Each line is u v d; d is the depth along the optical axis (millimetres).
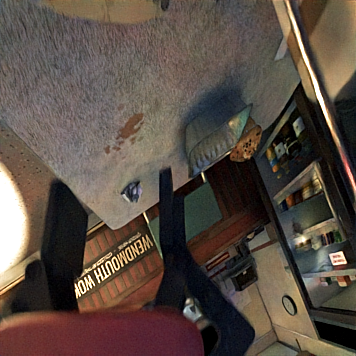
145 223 1947
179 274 94
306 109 1069
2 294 1938
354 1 106
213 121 361
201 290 97
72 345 76
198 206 976
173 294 92
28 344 78
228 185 1971
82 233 131
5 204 1303
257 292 4216
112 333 75
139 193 441
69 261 116
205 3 225
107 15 173
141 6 182
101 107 250
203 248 1983
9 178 1168
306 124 1098
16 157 1089
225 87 352
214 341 4145
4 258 1780
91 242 1961
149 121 315
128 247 1946
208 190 968
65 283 117
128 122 292
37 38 173
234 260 3755
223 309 96
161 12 194
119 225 587
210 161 462
